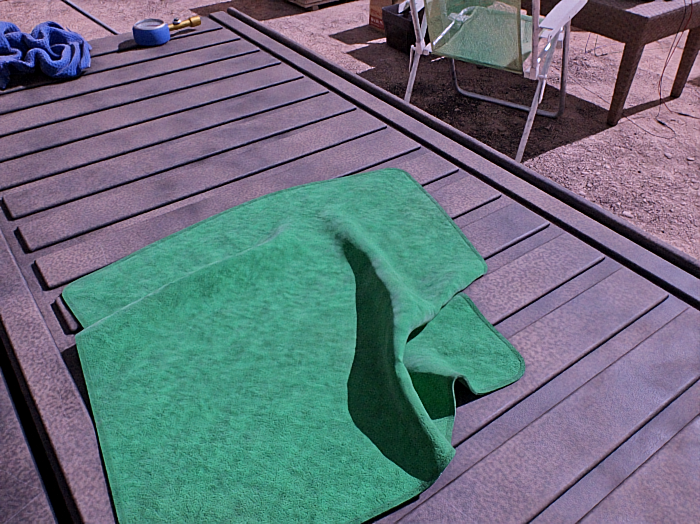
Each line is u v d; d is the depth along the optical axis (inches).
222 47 38.11
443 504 14.73
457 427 16.43
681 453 15.82
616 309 19.96
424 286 20.45
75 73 34.42
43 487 15.29
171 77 34.50
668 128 99.03
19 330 19.20
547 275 21.28
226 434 16.16
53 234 23.08
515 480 15.22
